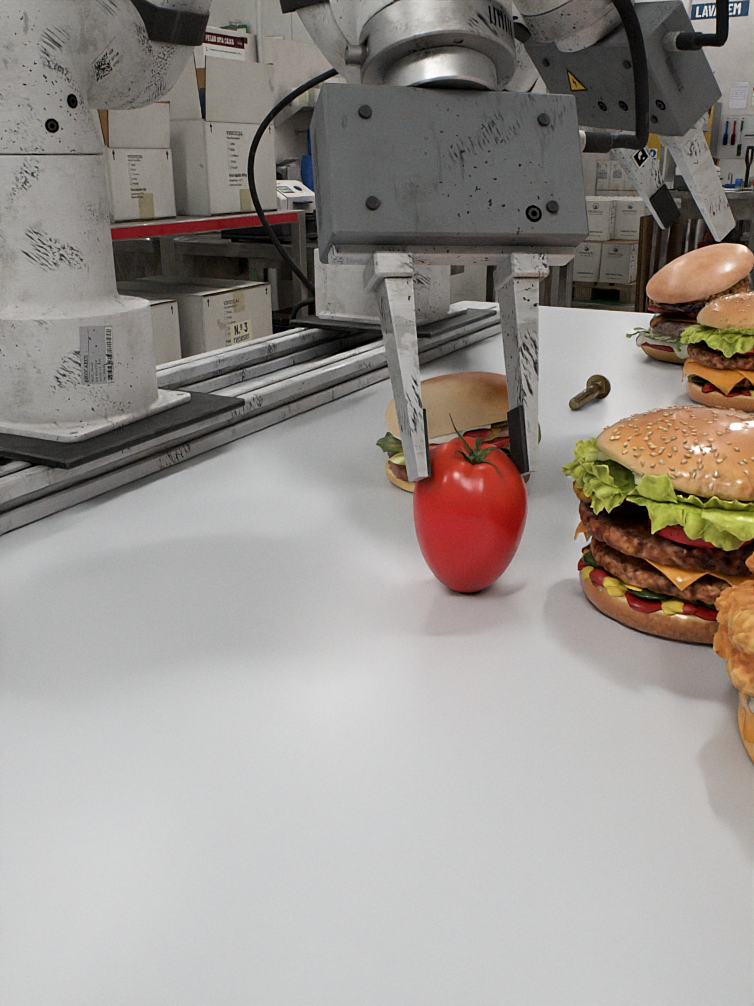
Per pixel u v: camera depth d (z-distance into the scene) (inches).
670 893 10.91
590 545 18.08
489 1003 9.50
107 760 13.40
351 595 18.43
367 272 17.58
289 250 104.02
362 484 24.74
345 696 14.96
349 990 9.66
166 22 24.90
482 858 11.47
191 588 18.78
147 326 25.51
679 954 10.07
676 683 15.27
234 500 23.63
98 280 24.55
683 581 15.82
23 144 22.64
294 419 31.00
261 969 9.92
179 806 12.43
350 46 17.70
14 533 21.62
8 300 24.15
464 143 17.35
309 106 123.90
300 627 17.18
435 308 40.70
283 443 28.37
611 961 9.99
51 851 11.64
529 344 17.65
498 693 15.01
